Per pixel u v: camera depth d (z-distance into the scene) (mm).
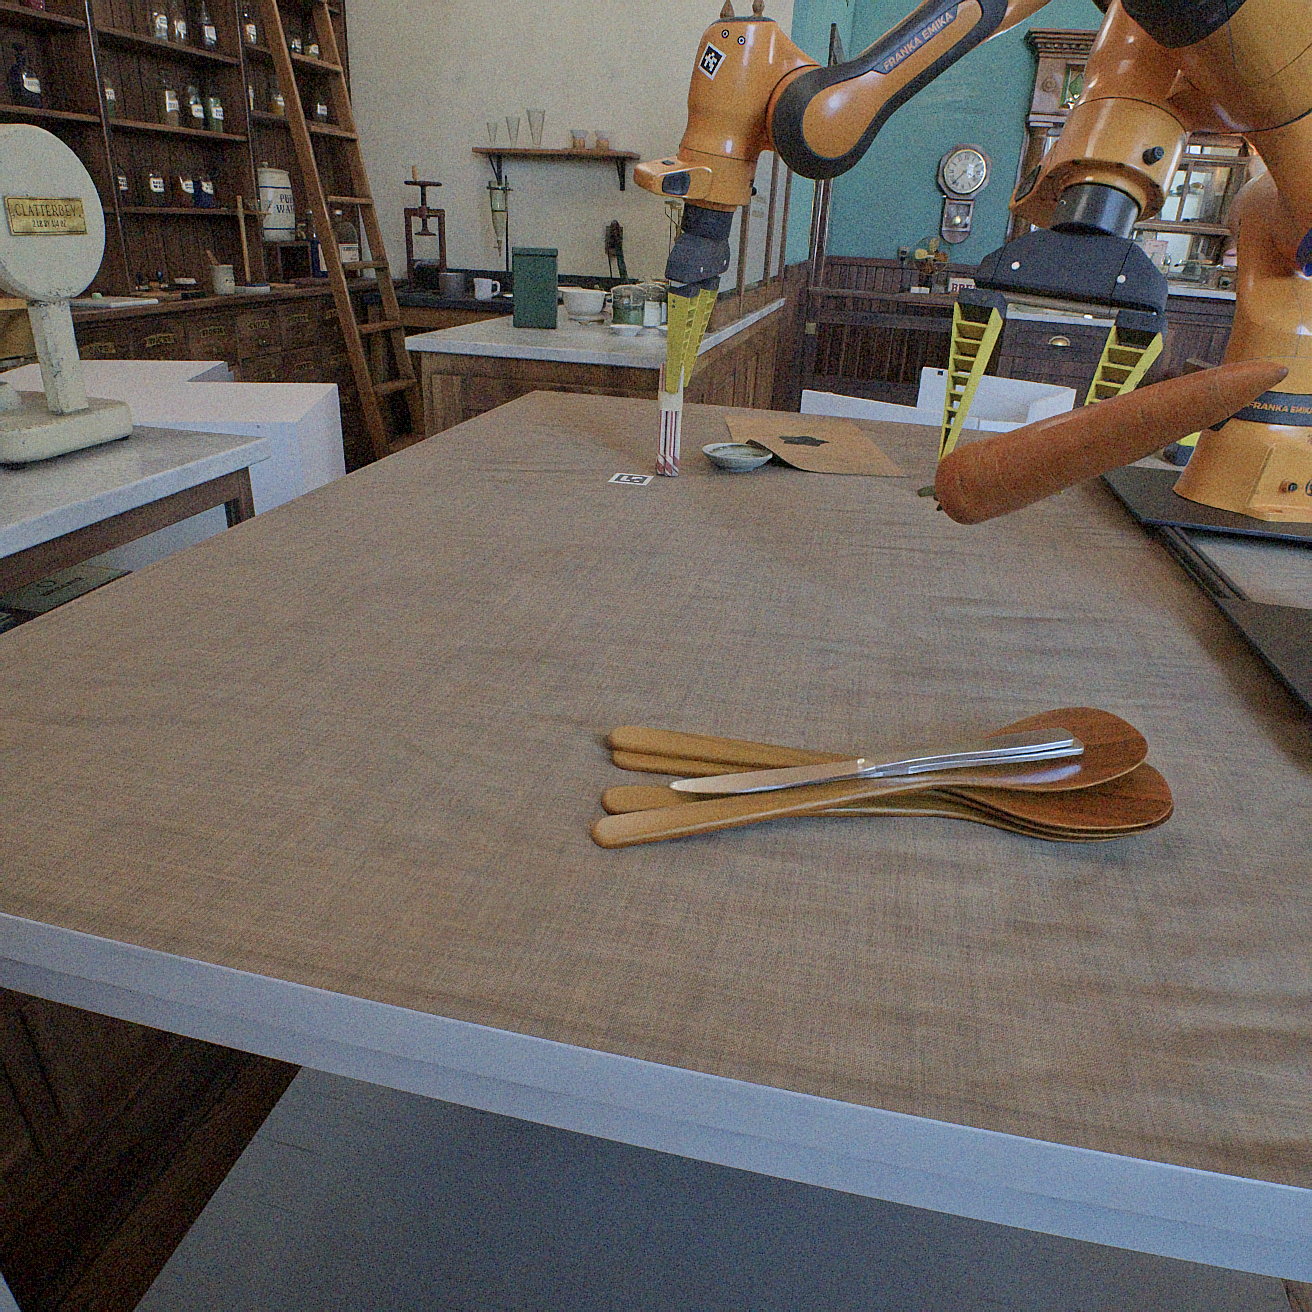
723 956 414
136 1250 1121
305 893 437
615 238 3280
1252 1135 337
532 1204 978
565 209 4190
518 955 408
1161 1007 395
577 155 3971
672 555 911
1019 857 490
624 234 4179
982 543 999
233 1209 951
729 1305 891
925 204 6500
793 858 481
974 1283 919
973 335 712
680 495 1114
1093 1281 923
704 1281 912
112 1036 1124
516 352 2116
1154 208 662
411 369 4114
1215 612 843
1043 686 682
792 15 3673
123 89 3141
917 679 683
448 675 652
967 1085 355
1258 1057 371
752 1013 384
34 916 412
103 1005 441
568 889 450
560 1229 954
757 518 1041
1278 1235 329
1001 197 6373
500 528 963
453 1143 1039
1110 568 944
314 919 422
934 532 1027
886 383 5138
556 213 4206
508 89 4027
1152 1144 333
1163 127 620
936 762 512
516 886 450
